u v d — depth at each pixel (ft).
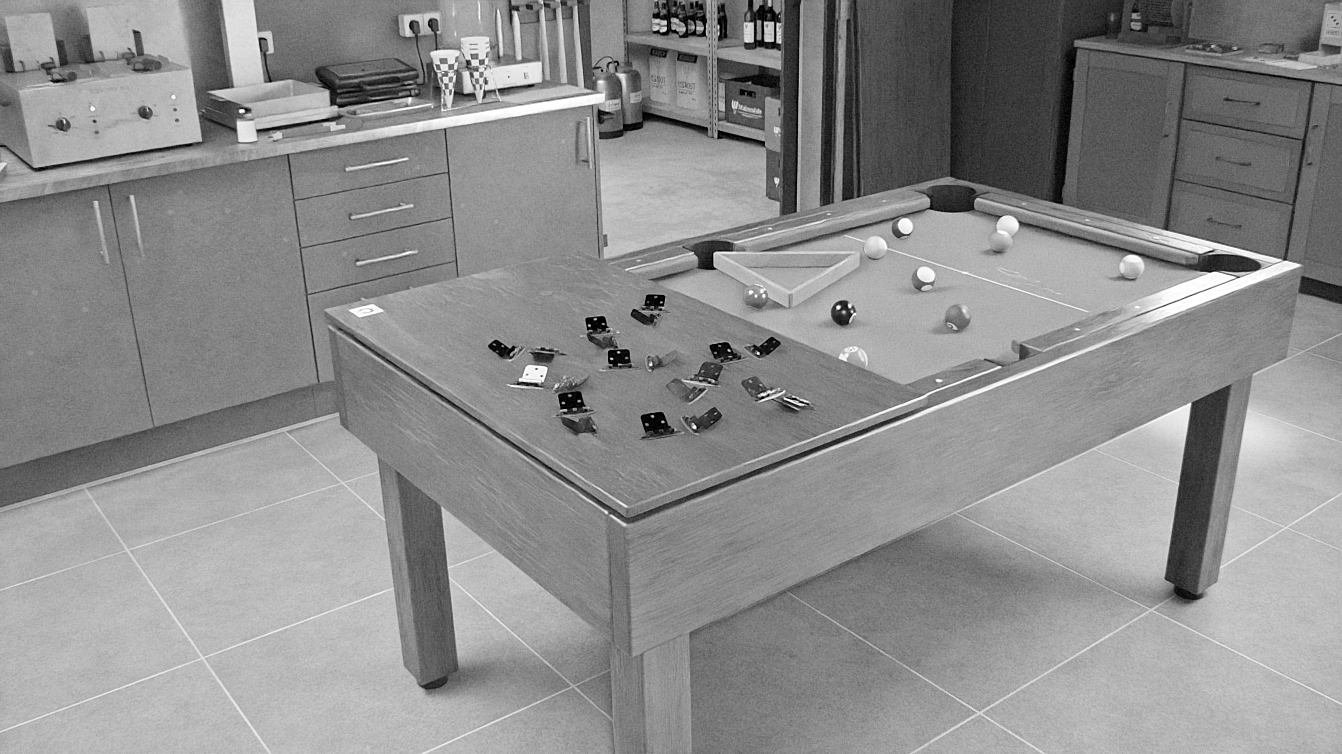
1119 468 11.779
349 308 7.985
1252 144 15.989
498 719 8.589
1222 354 8.407
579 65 15.486
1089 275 9.013
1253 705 8.528
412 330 7.600
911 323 8.193
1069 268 9.165
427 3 14.234
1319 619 9.439
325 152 12.053
